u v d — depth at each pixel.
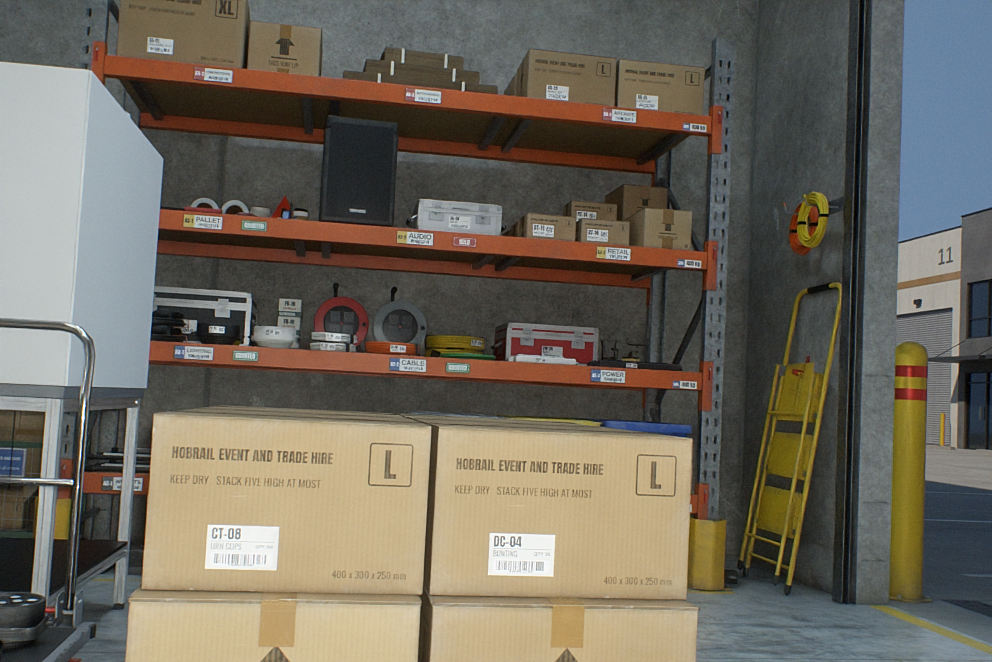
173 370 4.877
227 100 4.511
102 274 2.761
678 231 4.402
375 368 4.128
